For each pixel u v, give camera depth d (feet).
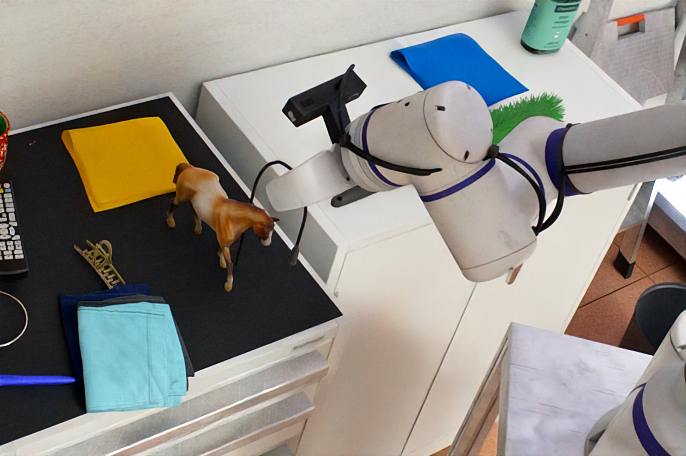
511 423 5.764
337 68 7.196
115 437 5.034
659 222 11.201
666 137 4.533
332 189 4.859
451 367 8.041
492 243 4.641
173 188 6.032
